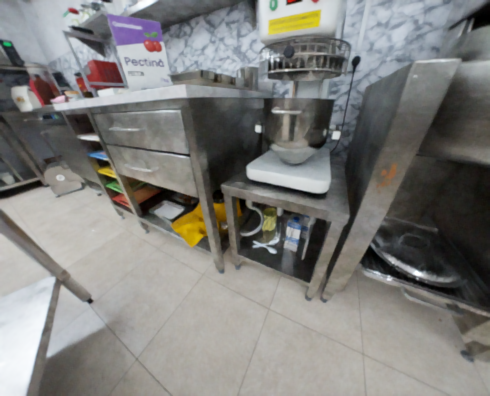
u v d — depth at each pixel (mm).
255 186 616
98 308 722
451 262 492
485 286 451
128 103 569
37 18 1647
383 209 420
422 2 556
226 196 658
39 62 1947
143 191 1286
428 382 497
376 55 688
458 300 416
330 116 499
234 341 626
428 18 568
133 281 847
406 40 623
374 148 417
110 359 566
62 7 1407
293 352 591
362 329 645
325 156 739
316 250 846
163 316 703
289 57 361
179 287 825
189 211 1135
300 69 389
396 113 317
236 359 576
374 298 752
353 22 670
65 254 996
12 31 1708
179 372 543
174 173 634
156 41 525
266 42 400
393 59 669
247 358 579
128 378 524
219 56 1005
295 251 842
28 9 1660
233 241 790
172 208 1142
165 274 889
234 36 910
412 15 583
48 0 1446
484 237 489
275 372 543
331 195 552
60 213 1403
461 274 464
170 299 770
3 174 1707
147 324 673
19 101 1628
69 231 1191
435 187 736
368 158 458
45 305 500
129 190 988
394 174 369
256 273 899
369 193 418
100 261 955
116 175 918
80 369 538
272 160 688
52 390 489
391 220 696
